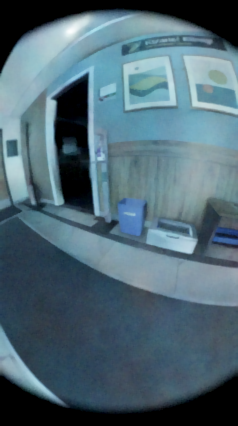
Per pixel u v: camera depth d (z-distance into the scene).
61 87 0.977
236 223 0.765
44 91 1.121
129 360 0.230
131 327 0.390
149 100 0.722
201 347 0.206
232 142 0.556
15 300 0.412
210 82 0.375
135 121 0.891
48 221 1.442
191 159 0.811
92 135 1.137
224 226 0.846
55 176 1.839
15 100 1.081
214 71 0.280
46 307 0.443
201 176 0.822
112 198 1.364
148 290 0.591
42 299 0.485
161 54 0.394
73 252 0.920
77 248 0.970
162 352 0.245
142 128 0.896
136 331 0.368
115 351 0.274
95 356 0.244
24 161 2.228
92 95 0.905
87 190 3.039
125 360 0.231
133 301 0.532
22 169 2.378
